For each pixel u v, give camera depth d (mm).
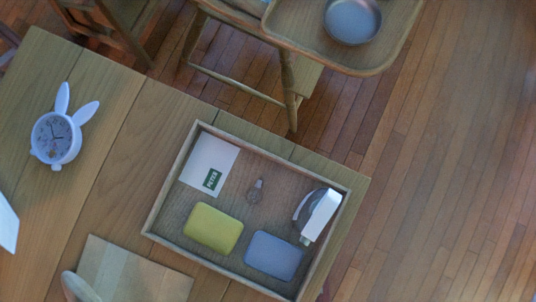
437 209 1701
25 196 955
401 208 1701
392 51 987
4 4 1813
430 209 1701
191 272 938
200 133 974
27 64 999
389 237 1685
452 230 1690
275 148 976
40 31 1011
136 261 934
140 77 995
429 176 1719
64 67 998
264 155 947
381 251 1678
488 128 1749
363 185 967
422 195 1709
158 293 925
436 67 1781
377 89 1765
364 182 967
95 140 975
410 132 1743
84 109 944
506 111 1760
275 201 955
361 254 1676
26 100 986
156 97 989
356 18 1002
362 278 1663
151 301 923
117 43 1642
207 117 984
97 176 967
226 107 1749
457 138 1741
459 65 1784
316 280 938
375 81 1770
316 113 1749
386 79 1771
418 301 1651
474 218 1697
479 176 1721
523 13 1828
